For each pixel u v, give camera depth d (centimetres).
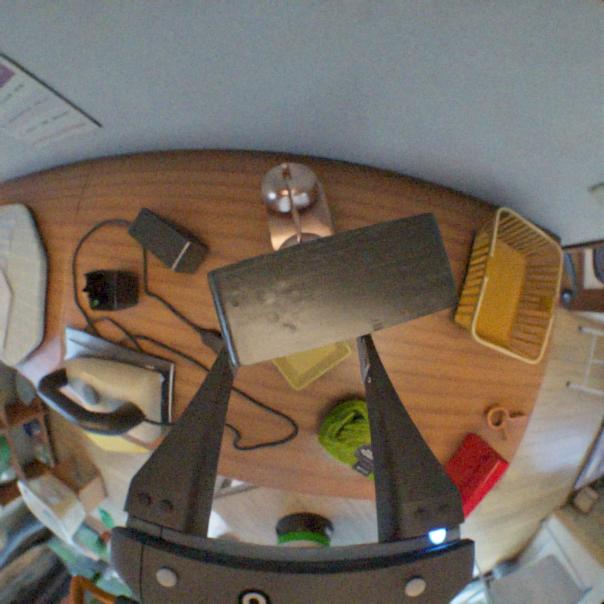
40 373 38.7
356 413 30.4
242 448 35.4
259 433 35.8
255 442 35.9
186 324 36.0
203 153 35.2
